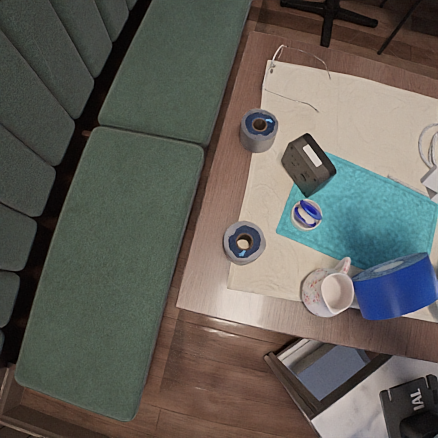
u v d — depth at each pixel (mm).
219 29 1040
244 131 563
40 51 646
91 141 939
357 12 1646
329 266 557
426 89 652
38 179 776
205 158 1324
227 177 599
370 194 585
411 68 1551
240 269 557
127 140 936
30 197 759
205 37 1031
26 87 637
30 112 675
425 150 613
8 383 1071
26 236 776
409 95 645
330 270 511
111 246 861
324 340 528
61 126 817
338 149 611
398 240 563
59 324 810
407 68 1551
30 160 723
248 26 1608
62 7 675
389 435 522
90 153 928
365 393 547
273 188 592
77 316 816
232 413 1167
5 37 547
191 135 943
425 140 618
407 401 533
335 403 544
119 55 1155
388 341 526
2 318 729
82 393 767
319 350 1054
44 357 788
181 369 1209
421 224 571
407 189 587
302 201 550
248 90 645
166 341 1235
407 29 1620
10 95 597
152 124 950
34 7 589
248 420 1160
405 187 588
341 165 599
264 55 668
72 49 759
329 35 1545
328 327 534
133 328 810
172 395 1184
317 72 656
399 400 534
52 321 812
